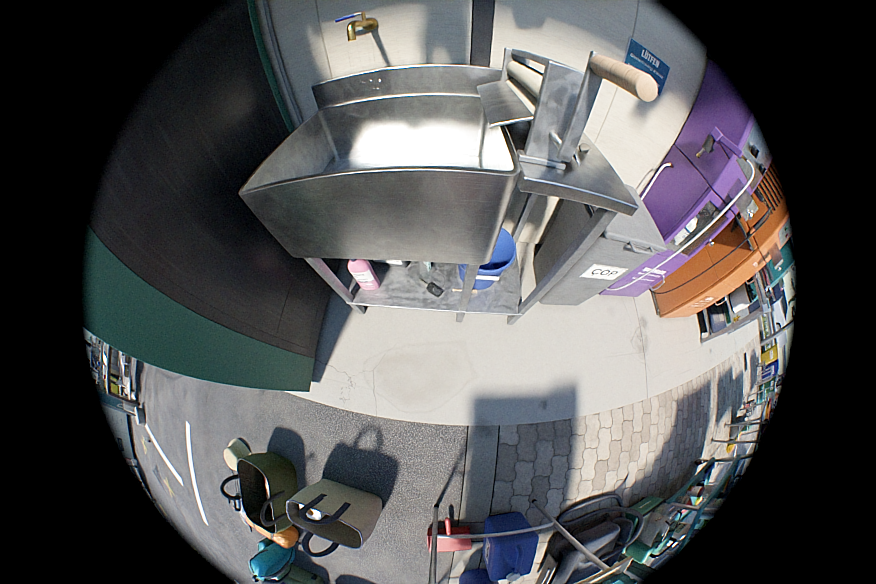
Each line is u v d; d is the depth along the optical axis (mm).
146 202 116
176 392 728
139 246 120
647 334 978
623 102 377
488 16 261
